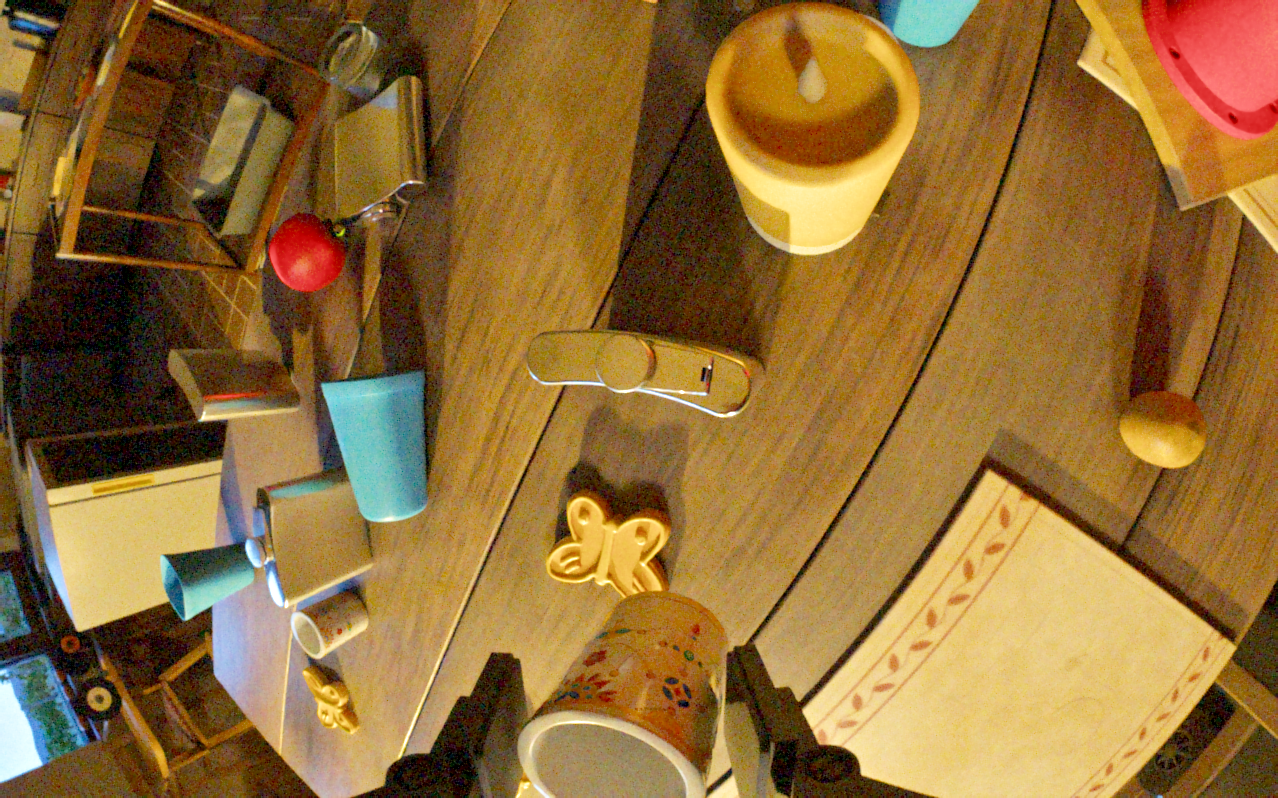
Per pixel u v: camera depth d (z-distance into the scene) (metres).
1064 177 0.199
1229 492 0.158
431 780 0.068
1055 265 0.206
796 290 0.258
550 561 0.302
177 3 0.727
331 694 0.401
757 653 0.105
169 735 1.295
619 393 0.294
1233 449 0.158
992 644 0.216
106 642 1.187
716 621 0.133
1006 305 0.218
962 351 0.228
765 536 0.268
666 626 0.121
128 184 1.791
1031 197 0.208
